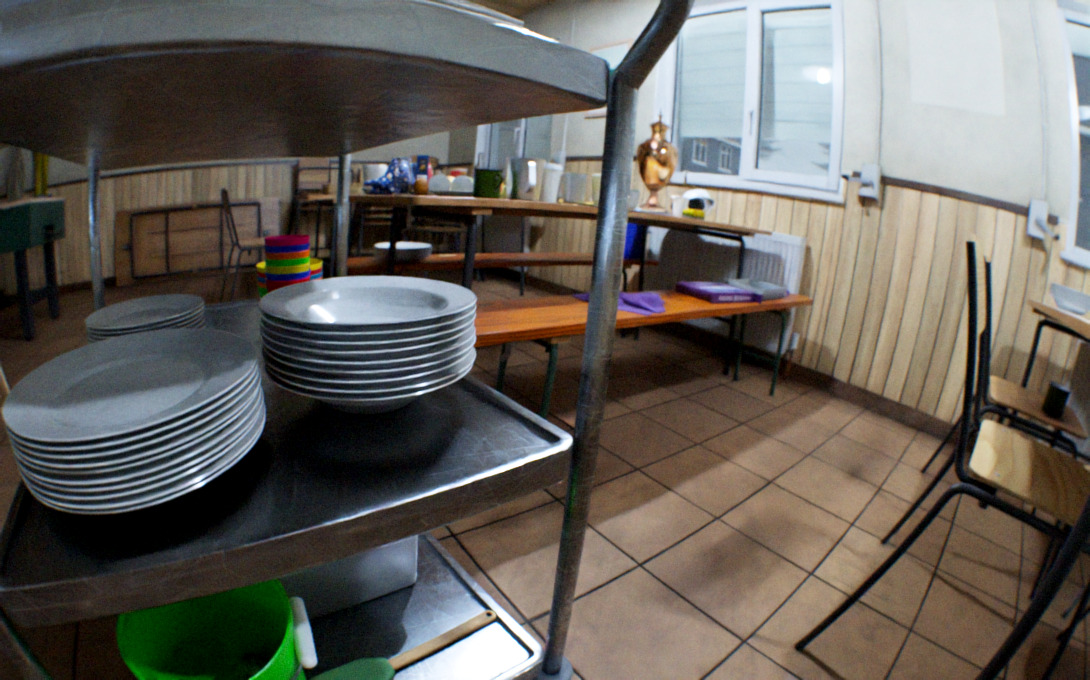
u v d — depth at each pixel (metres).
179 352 0.371
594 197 1.518
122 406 0.264
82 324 2.204
